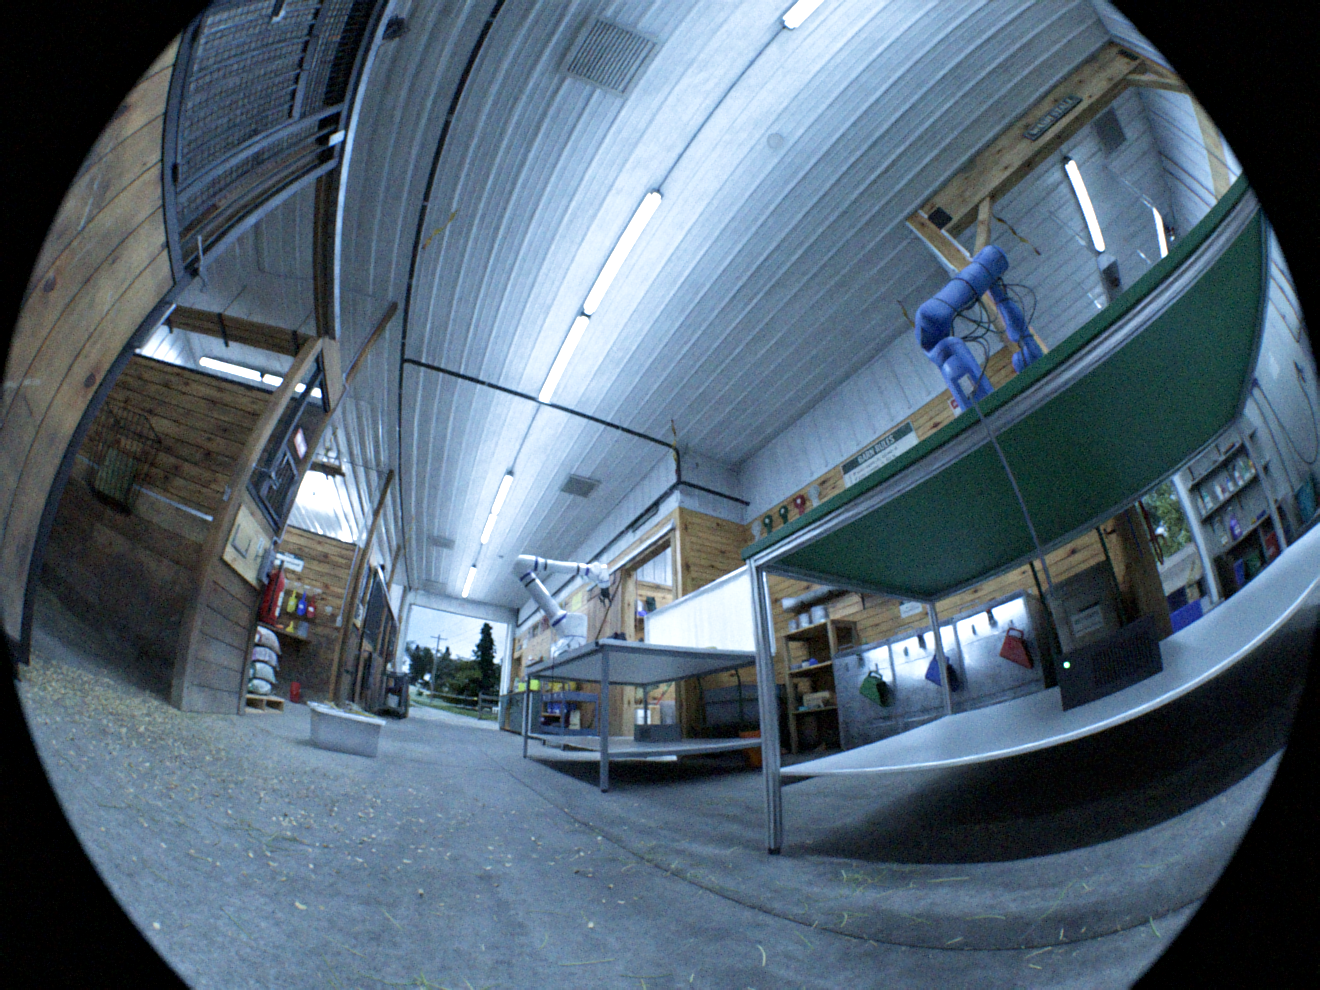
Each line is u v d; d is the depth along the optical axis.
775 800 0.829
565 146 2.139
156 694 0.696
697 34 1.430
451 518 6.876
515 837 0.886
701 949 0.359
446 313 3.335
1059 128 1.024
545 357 3.933
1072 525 1.094
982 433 0.626
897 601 3.121
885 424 3.642
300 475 2.127
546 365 4.029
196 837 0.184
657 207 2.632
